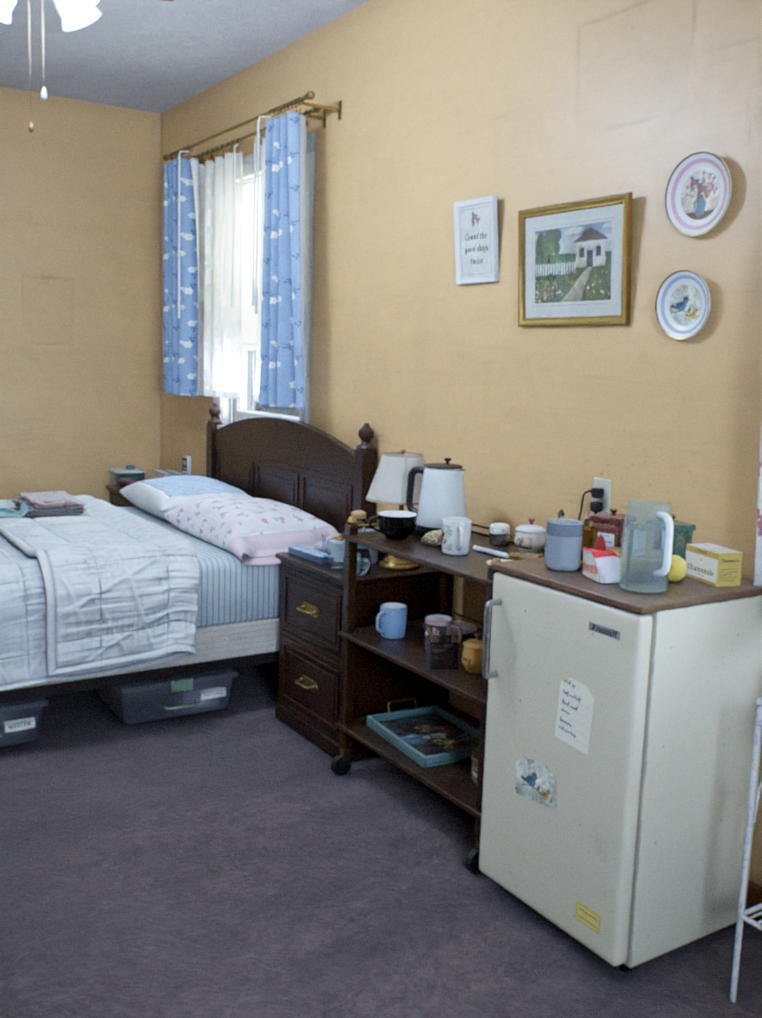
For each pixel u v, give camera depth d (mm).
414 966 2148
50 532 3648
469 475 3242
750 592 2154
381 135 3576
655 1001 2056
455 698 3371
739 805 2247
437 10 3258
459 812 2894
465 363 3229
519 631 2289
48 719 3517
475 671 2684
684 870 2169
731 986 2061
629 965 2116
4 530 3618
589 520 2613
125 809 2842
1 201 5017
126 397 5511
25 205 5082
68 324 5283
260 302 4250
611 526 2403
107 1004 1988
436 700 3319
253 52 4255
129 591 3234
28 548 3299
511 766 2339
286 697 3523
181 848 2628
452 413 3303
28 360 5198
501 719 2361
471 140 3144
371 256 3674
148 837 2682
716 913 2257
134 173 5360
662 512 2038
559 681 2181
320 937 2244
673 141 2472
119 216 5349
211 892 2417
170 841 2664
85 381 5375
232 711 3657
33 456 5281
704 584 2190
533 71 2887
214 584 3476
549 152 2848
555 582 2175
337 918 2323
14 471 5239
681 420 2496
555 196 2836
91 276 5313
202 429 5120
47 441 5310
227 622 3532
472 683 2608
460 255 3194
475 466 3213
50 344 5247
